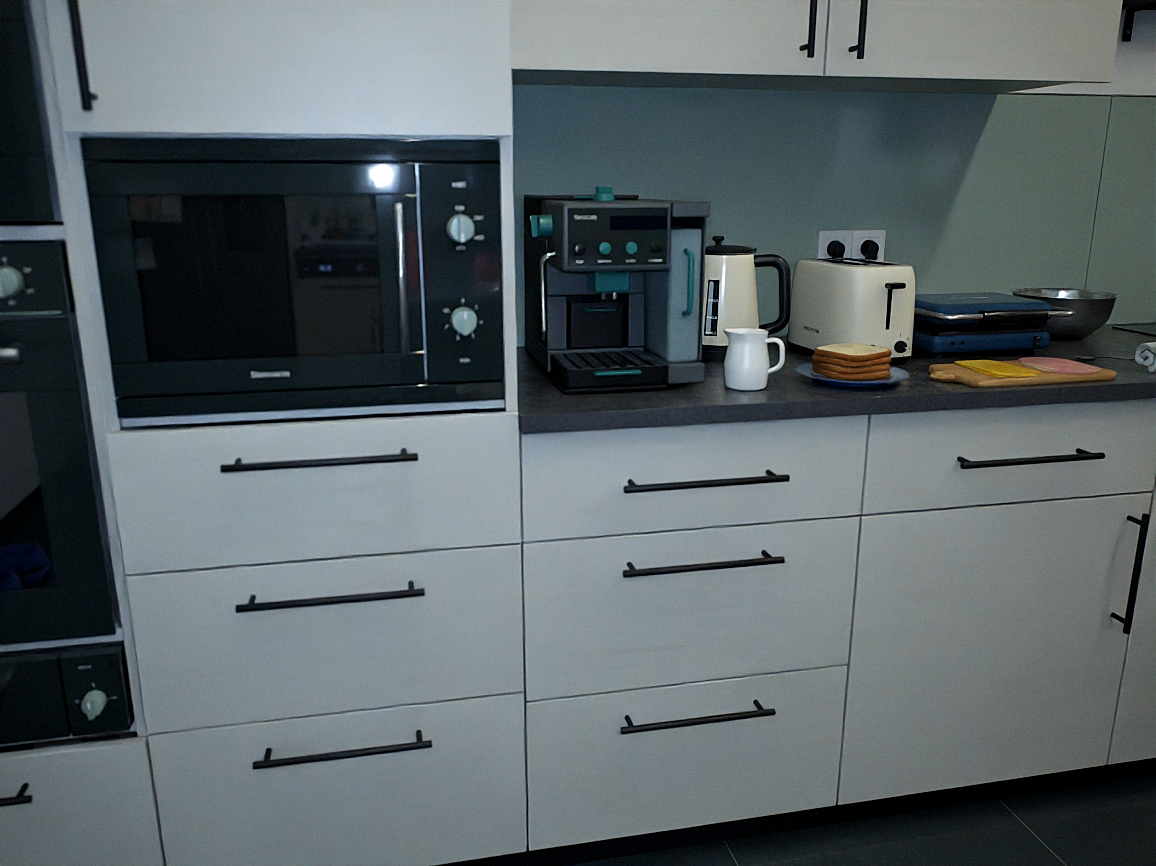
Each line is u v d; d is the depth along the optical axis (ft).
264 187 4.165
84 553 4.415
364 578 4.740
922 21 5.436
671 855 5.818
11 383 4.155
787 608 5.321
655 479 4.938
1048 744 6.007
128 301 4.169
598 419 4.714
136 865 4.886
